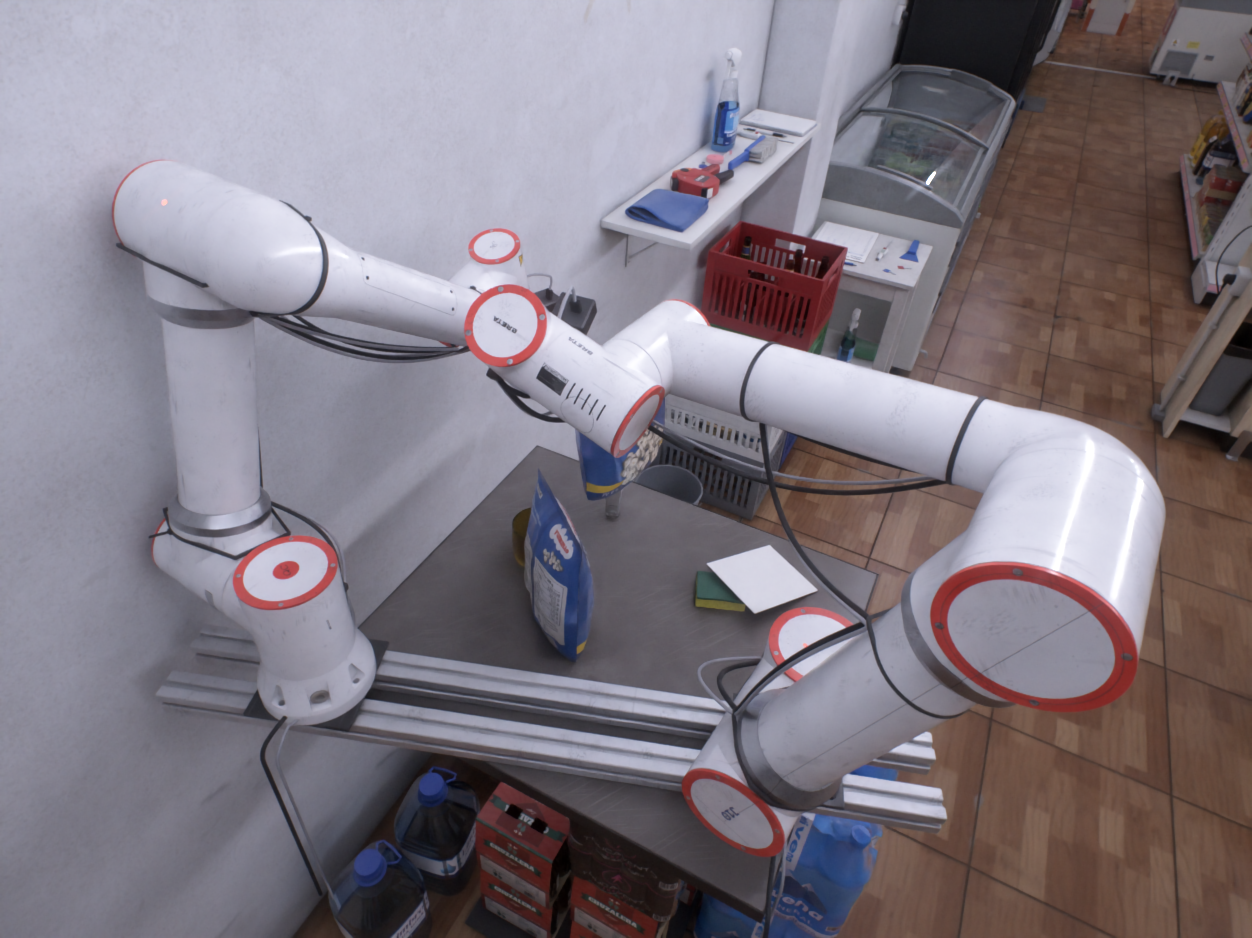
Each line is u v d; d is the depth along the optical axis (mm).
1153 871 1937
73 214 819
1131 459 556
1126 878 1920
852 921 1807
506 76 1397
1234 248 4358
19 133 753
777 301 2750
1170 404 3405
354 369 1286
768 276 2924
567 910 1779
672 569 1327
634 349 742
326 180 1105
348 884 1653
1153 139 6642
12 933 1053
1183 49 7993
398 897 1790
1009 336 3939
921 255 3049
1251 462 3241
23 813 1005
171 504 972
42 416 859
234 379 893
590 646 1197
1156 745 2205
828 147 2977
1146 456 3233
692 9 1998
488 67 1344
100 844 1137
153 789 1194
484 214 1472
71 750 1038
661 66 1944
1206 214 4772
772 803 753
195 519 951
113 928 1218
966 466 639
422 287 911
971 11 4402
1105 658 471
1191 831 2021
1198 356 3273
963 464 640
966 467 640
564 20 1502
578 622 1102
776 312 2775
